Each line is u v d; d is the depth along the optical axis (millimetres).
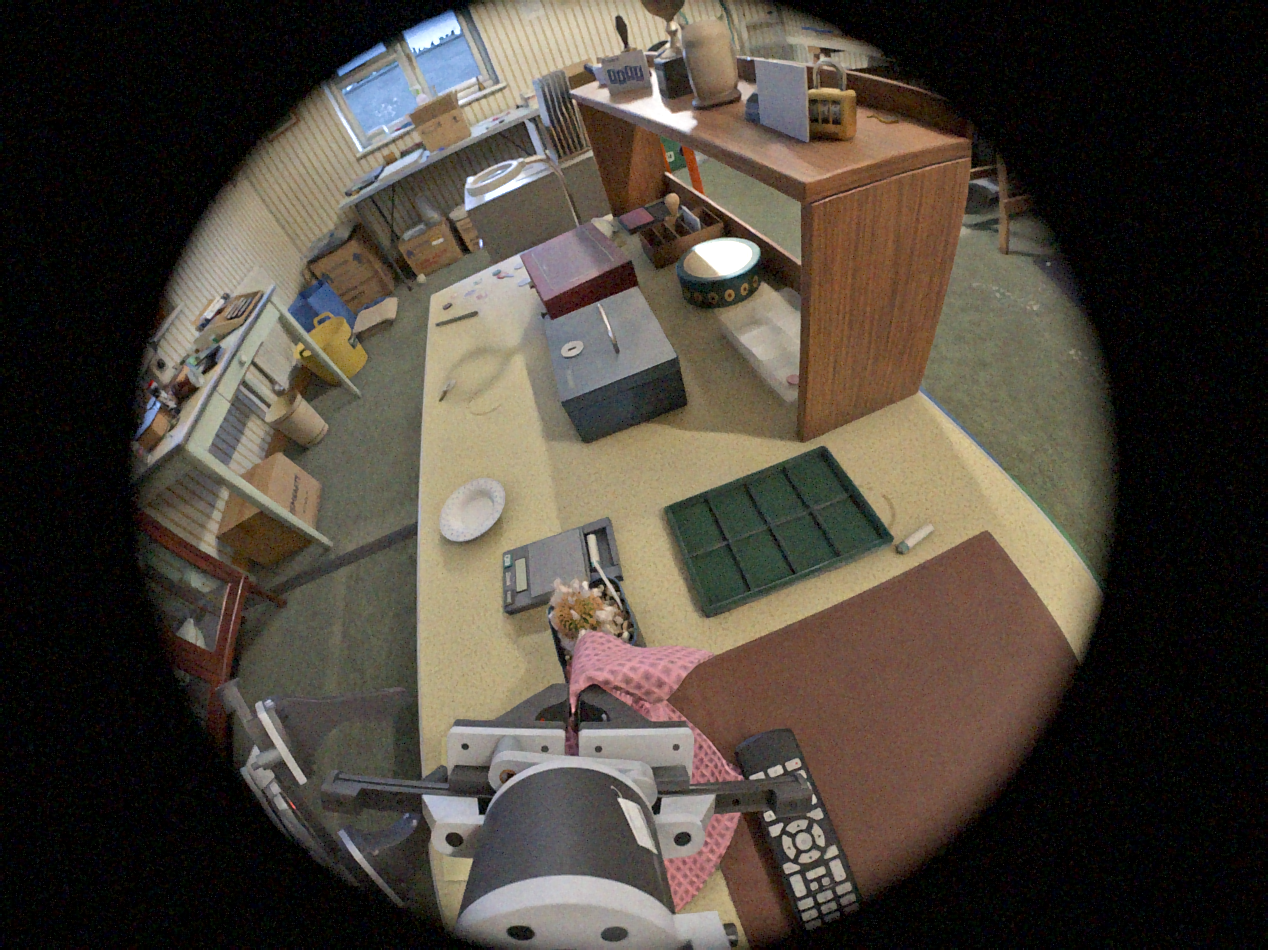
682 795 143
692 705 380
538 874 83
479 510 587
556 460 611
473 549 558
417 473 1865
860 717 335
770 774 310
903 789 294
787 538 443
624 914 76
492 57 2693
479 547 557
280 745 184
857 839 284
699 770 340
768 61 317
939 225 332
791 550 434
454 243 3177
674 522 481
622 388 551
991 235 1761
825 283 349
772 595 418
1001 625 338
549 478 594
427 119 2463
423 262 3212
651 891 86
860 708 339
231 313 1660
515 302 932
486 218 1660
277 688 1400
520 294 948
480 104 2913
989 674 320
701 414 584
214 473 1301
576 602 344
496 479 622
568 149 1710
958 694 320
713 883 294
